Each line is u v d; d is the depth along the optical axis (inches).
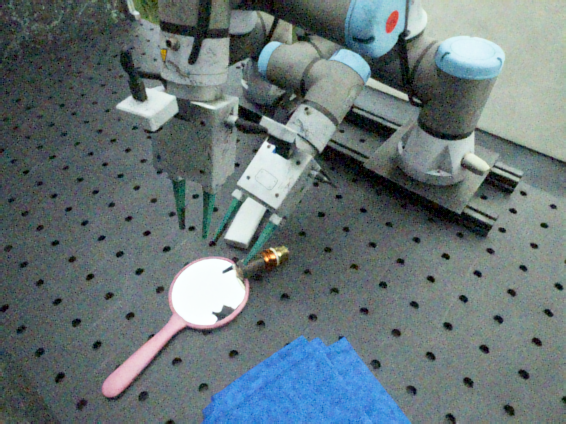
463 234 24.68
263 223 25.44
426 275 22.74
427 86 22.35
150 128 12.51
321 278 22.68
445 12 69.19
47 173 28.80
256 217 24.88
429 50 22.14
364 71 20.95
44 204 26.76
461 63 20.31
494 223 23.78
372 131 31.65
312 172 20.70
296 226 25.25
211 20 12.89
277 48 22.66
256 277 22.99
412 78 22.80
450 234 24.69
